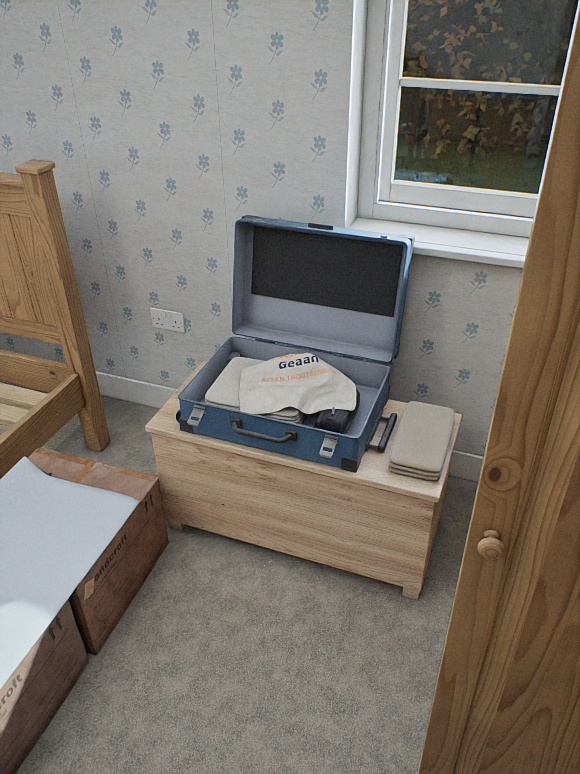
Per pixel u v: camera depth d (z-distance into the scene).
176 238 2.372
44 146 2.359
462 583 0.940
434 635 1.944
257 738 1.704
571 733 1.073
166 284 2.502
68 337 2.342
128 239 2.450
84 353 2.400
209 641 1.936
